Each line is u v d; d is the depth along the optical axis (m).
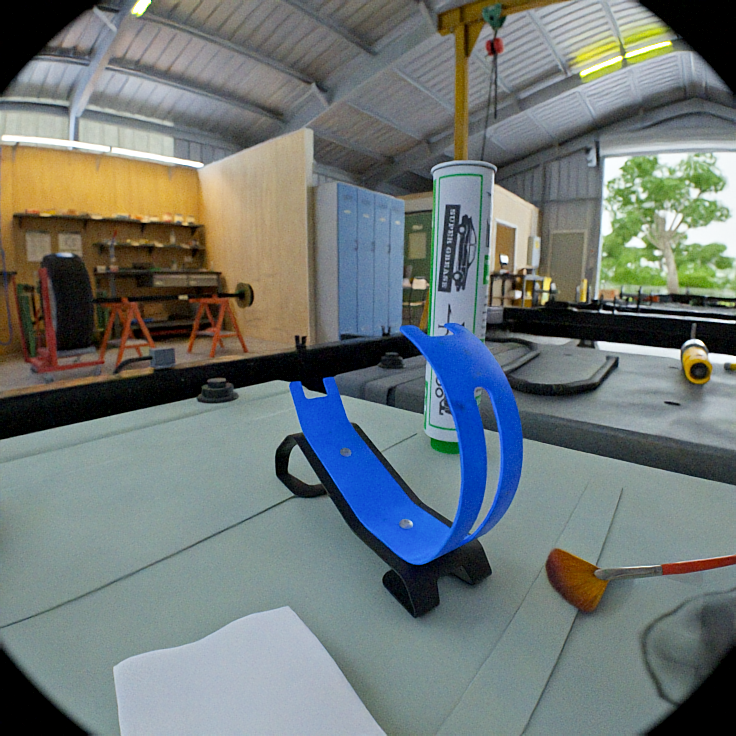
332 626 0.163
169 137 5.416
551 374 0.634
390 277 5.022
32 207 4.083
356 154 7.644
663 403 0.471
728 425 0.386
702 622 0.150
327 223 4.274
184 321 5.171
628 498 0.265
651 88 6.399
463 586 0.187
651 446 0.363
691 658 0.132
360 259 4.533
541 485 0.287
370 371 0.675
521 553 0.211
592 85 6.255
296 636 0.129
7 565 0.180
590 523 0.235
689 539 0.213
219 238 5.463
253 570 0.197
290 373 0.725
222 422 0.428
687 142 6.660
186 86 4.627
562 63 5.541
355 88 5.087
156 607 0.167
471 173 0.288
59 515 0.233
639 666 0.135
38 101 4.037
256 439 0.371
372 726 0.098
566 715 0.119
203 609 0.169
